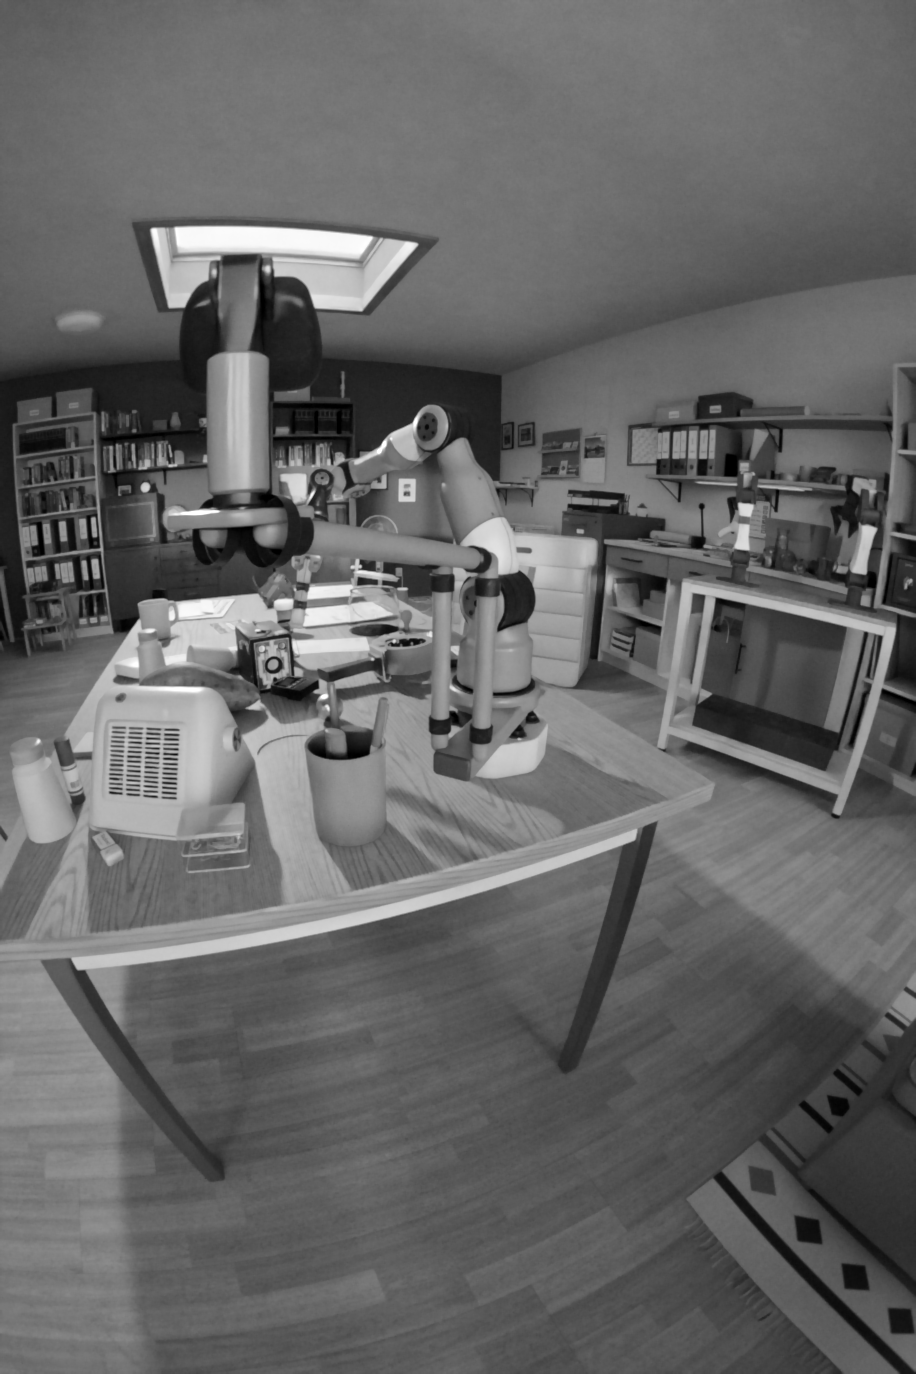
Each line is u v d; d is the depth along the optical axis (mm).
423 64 878
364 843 501
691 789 596
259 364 222
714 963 1114
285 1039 945
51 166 1013
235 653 1002
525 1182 650
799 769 1774
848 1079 705
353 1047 941
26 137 804
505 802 582
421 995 1086
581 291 2723
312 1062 896
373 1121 775
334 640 1223
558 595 2900
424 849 500
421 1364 333
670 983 1075
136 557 4121
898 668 2026
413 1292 455
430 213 1872
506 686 619
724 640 2616
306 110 1073
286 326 250
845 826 1604
